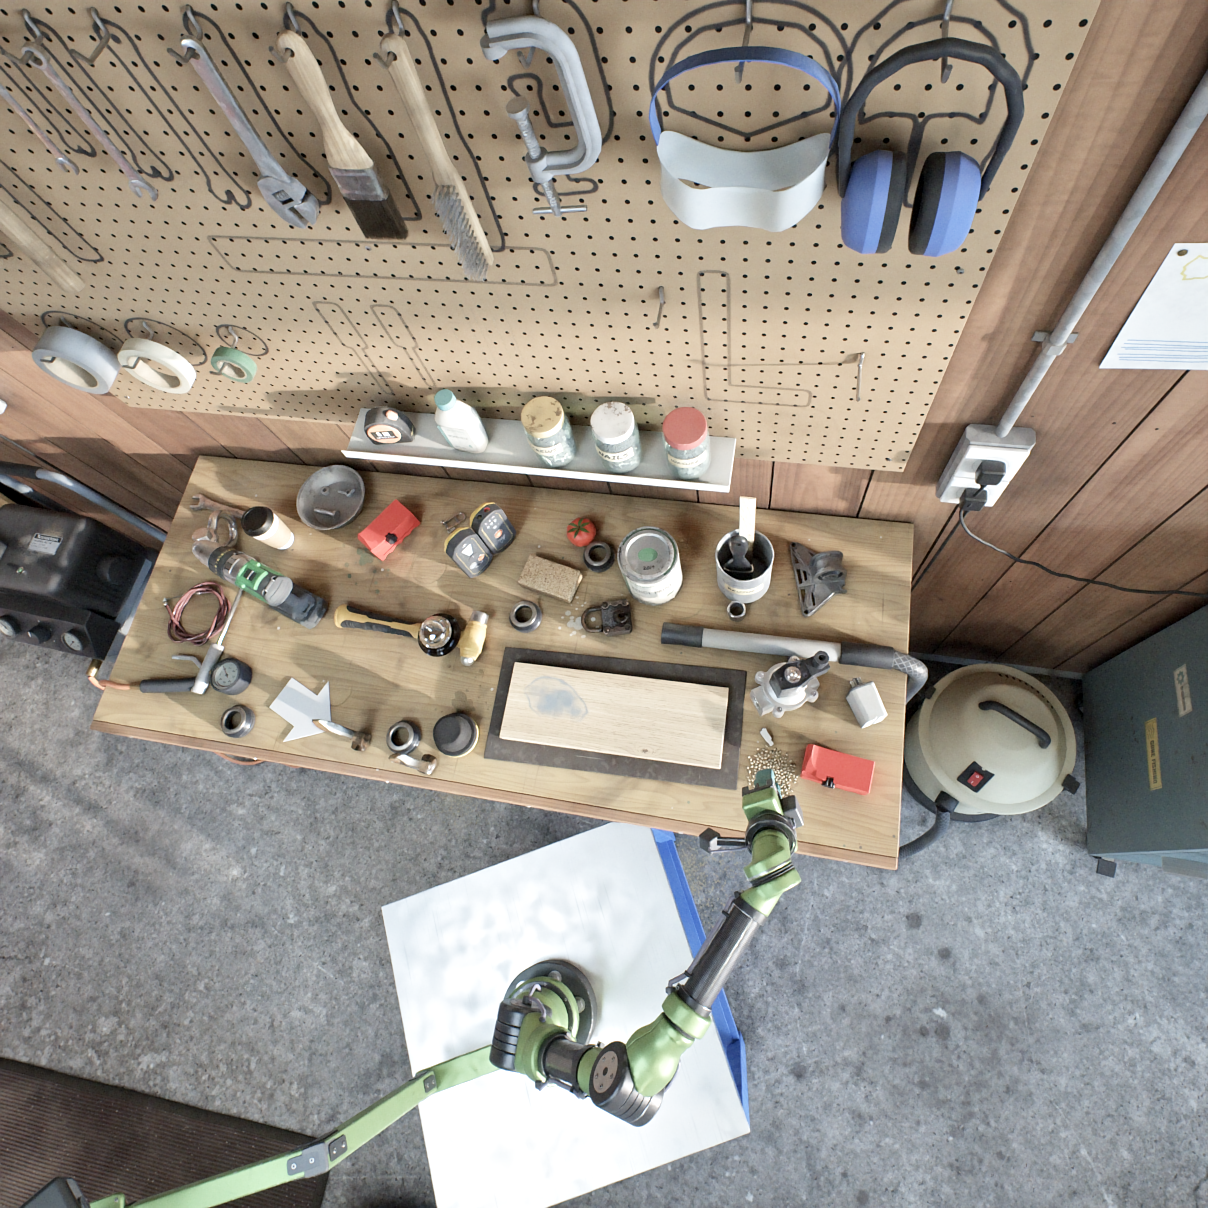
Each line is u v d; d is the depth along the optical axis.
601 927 1.428
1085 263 0.815
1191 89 0.632
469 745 1.373
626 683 1.371
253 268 1.018
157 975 2.192
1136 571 1.468
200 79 0.755
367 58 0.703
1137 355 0.924
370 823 2.268
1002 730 1.682
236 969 2.170
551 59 0.674
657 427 1.222
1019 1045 1.872
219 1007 2.140
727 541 1.366
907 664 1.313
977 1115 1.833
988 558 1.524
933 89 0.642
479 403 1.246
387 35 0.646
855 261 0.831
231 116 0.752
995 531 1.412
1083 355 0.944
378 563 1.549
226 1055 2.094
